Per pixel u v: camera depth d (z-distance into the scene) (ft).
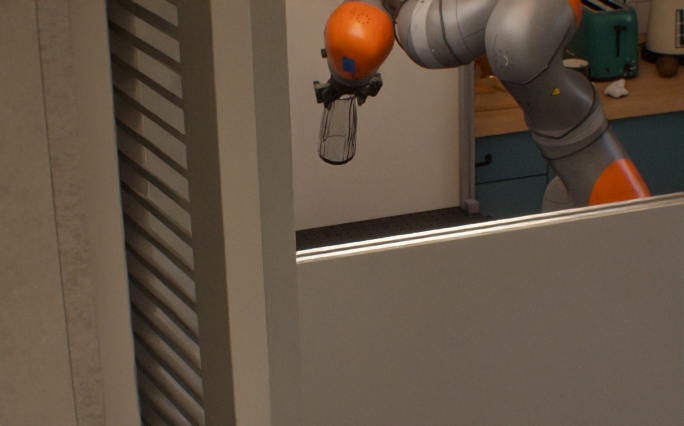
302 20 12.524
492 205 14.408
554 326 6.603
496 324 6.514
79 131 3.551
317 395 6.372
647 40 15.512
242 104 3.612
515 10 9.139
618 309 6.673
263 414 3.897
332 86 10.771
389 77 12.910
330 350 6.321
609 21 14.753
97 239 3.645
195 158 3.757
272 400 5.405
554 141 9.593
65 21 3.249
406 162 13.209
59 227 3.394
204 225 3.790
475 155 14.188
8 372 3.470
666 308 6.748
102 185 3.602
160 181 4.060
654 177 14.822
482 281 6.425
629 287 6.653
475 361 6.543
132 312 4.458
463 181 13.319
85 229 3.413
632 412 6.878
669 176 14.868
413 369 6.466
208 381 3.978
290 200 5.175
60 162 3.347
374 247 6.273
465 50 9.606
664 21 15.299
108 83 3.521
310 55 12.642
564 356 6.669
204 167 3.718
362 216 13.253
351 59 10.046
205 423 4.060
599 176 9.653
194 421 4.151
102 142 3.567
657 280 6.685
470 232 6.381
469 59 9.688
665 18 15.287
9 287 3.405
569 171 9.675
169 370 4.245
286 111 5.068
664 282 6.700
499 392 6.630
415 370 6.470
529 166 14.387
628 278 6.636
